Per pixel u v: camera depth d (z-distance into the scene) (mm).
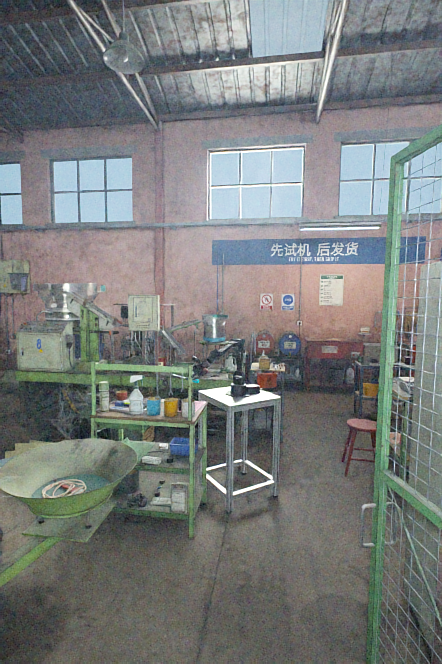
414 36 5097
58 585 2012
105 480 1932
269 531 2494
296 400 5772
